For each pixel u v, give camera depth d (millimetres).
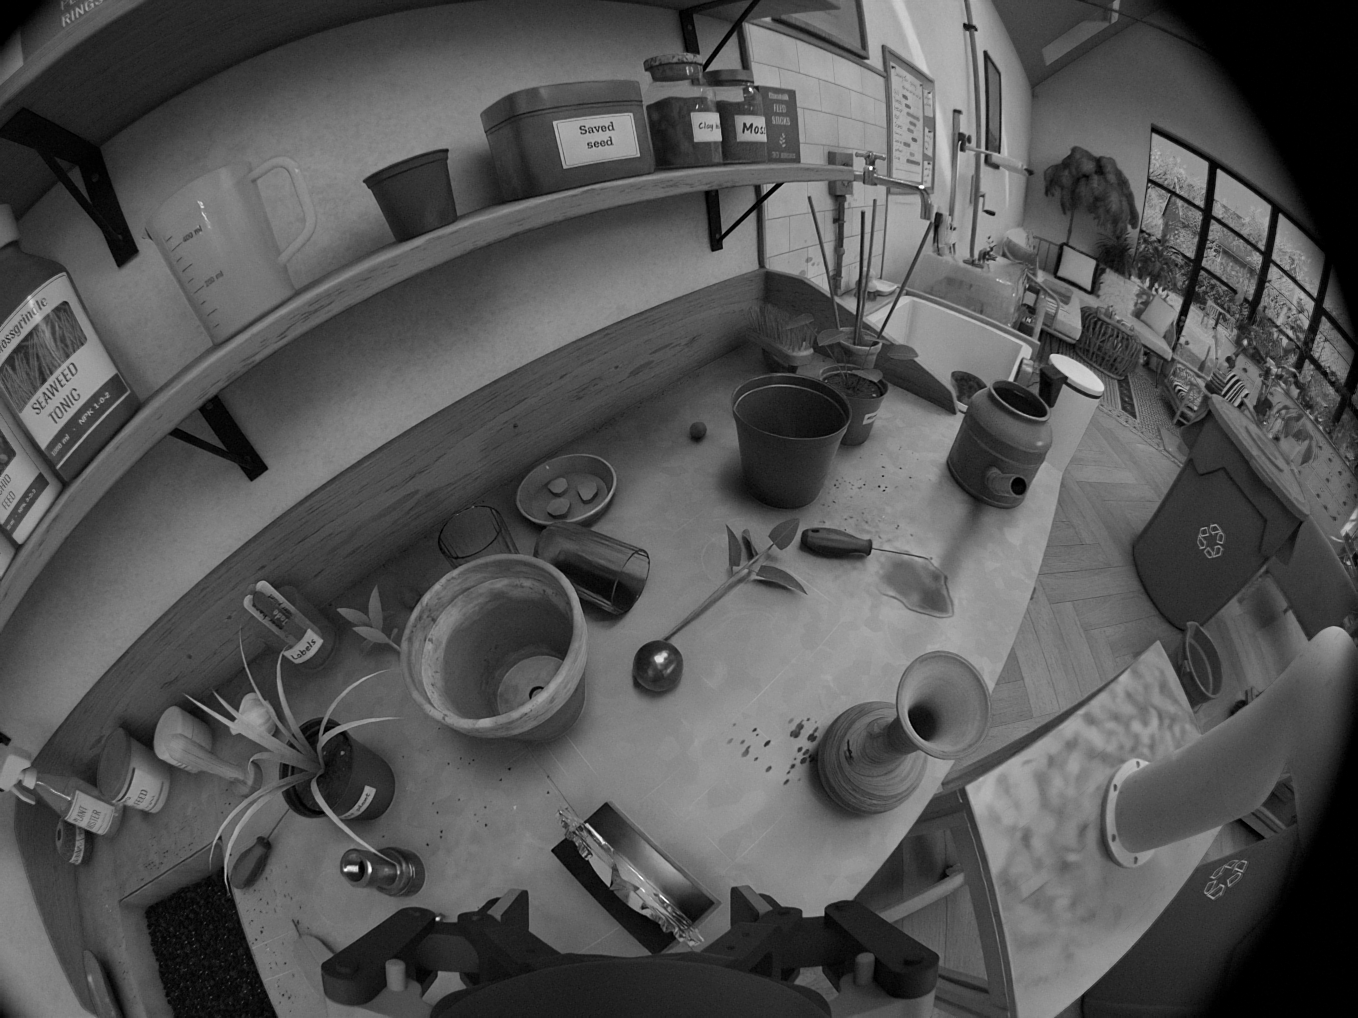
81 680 273
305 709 390
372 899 251
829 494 466
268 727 350
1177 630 712
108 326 191
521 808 303
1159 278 1357
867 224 797
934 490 437
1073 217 1899
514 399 523
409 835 293
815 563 409
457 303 432
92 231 130
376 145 274
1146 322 1658
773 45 382
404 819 303
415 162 224
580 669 270
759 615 385
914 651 323
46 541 126
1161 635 751
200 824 289
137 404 196
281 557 423
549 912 243
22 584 113
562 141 264
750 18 311
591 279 516
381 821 302
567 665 251
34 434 118
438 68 249
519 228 259
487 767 331
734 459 533
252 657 447
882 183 571
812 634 360
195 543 357
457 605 329
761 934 75
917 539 399
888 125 627
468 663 342
